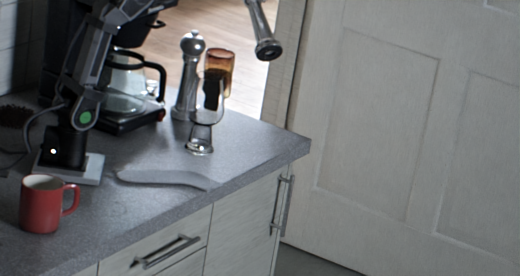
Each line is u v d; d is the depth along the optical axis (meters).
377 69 4.686
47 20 3.262
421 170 4.724
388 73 4.674
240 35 7.036
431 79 4.625
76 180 3.020
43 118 3.302
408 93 4.666
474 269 4.749
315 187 4.916
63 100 2.993
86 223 2.867
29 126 3.006
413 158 4.733
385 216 4.831
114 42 3.269
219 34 6.983
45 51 3.290
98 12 2.959
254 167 3.298
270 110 4.948
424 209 4.761
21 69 3.411
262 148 3.410
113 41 3.269
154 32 6.809
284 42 4.849
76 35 2.986
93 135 3.273
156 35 6.776
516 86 4.510
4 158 3.063
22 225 2.779
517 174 4.591
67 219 2.866
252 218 3.470
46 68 3.303
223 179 3.200
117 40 3.262
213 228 3.300
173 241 3.147
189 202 3.068
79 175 3.027
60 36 3.260
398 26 4.607
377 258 4.889
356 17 4.659
